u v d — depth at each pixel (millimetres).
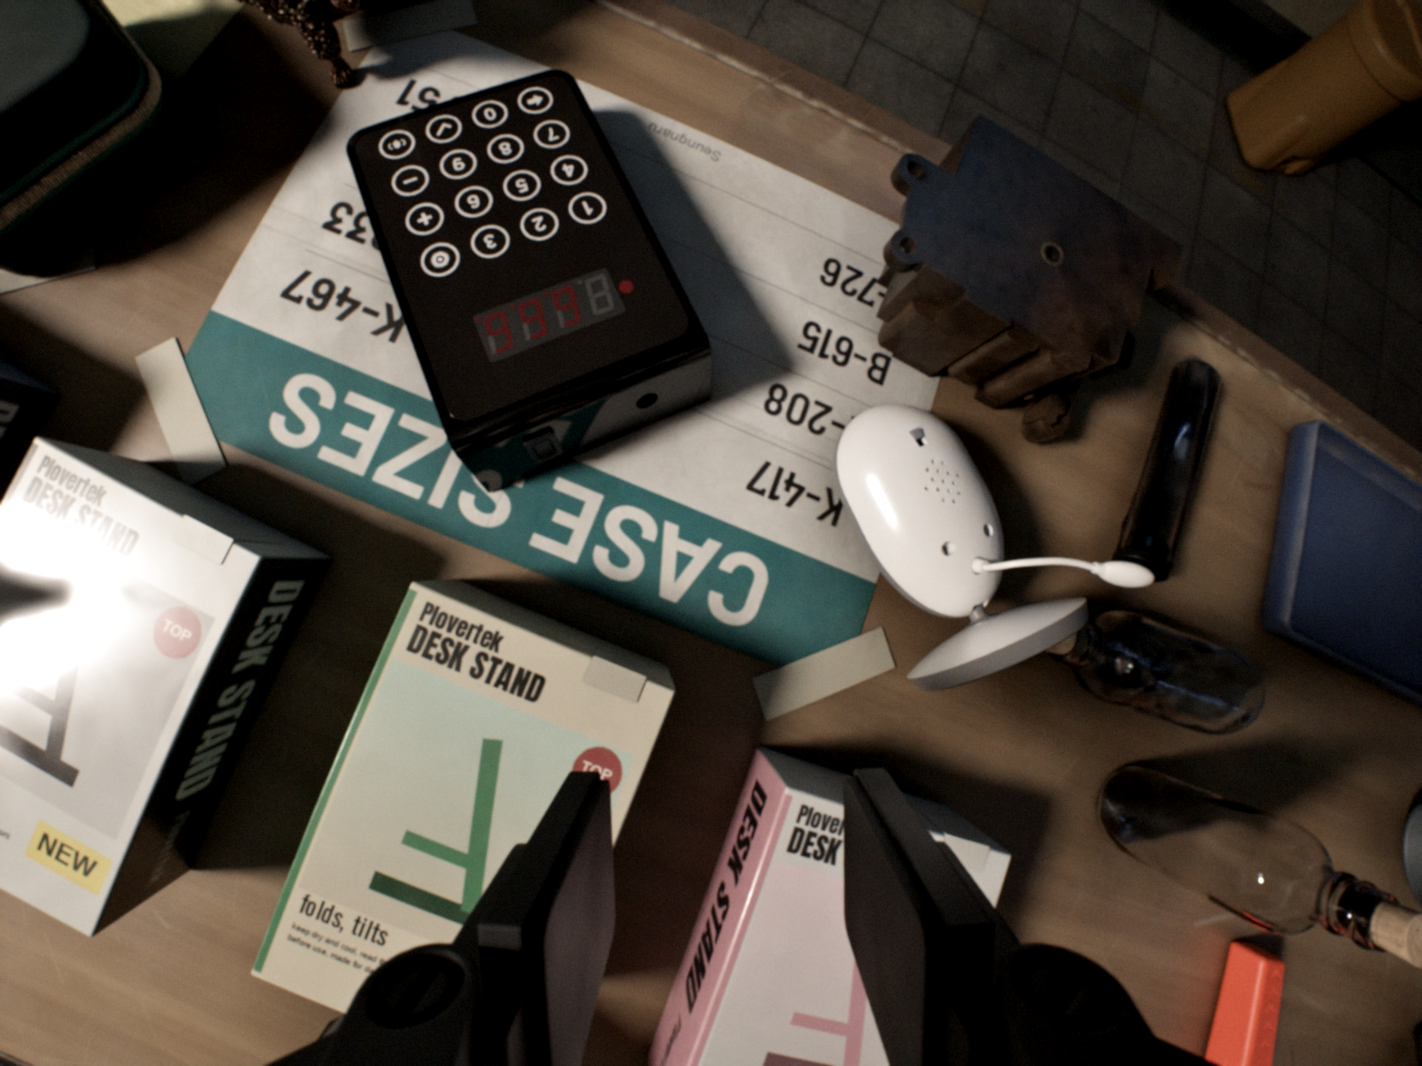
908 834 67
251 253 191
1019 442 229
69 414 176
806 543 210
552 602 194
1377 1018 227
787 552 208
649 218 216
